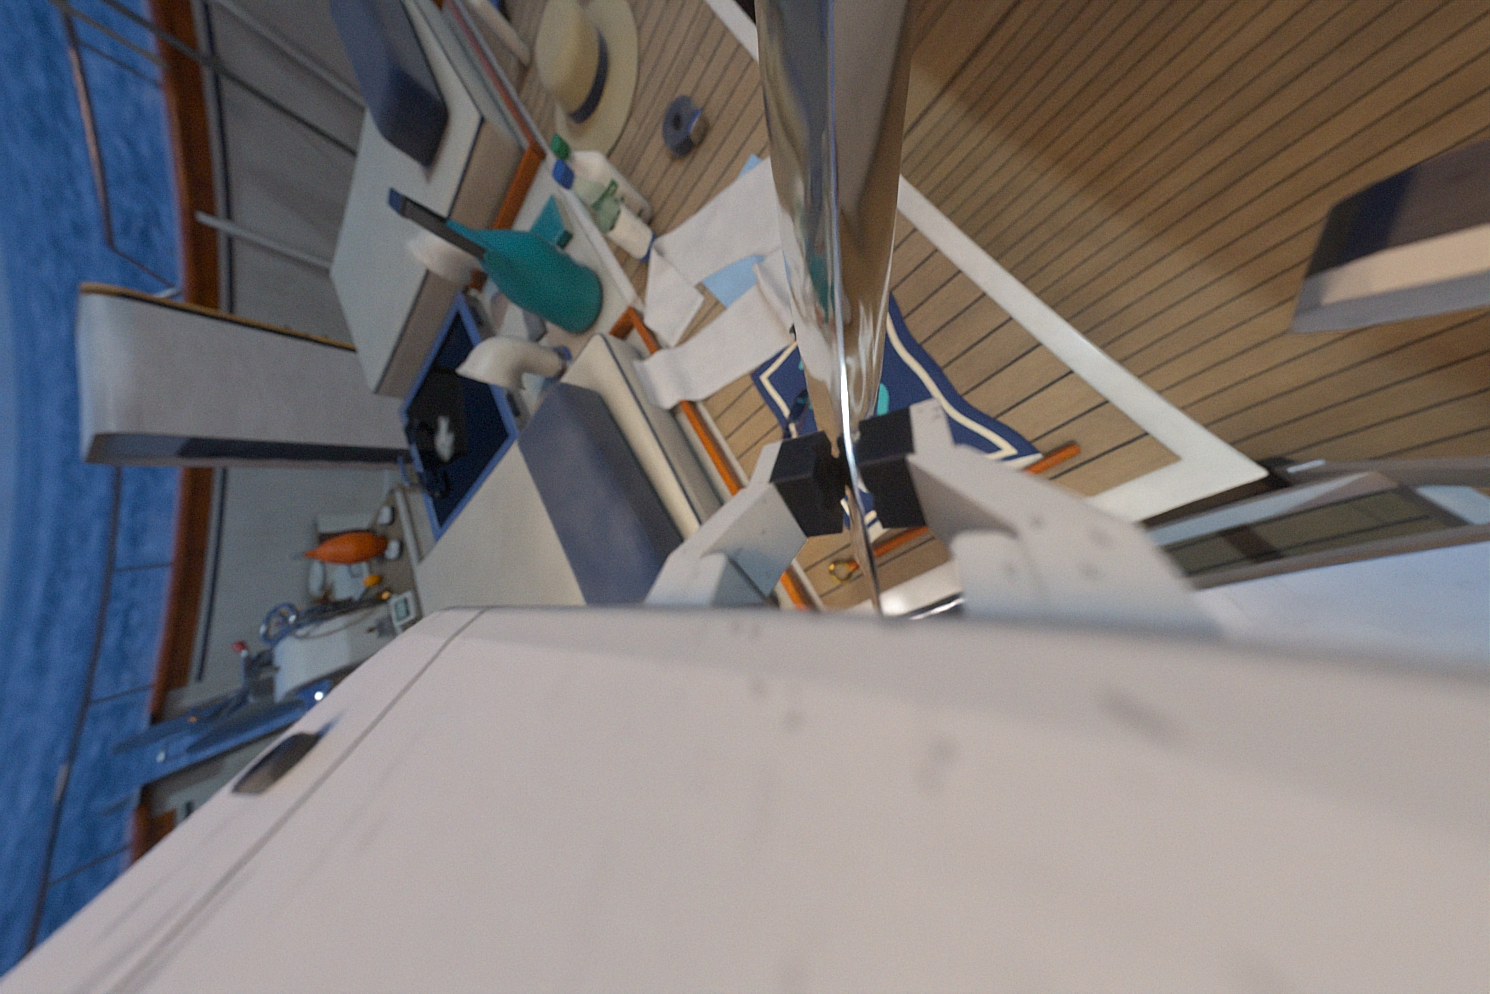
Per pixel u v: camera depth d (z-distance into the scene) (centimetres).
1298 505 61.0
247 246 223.4
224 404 148.1
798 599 57.2
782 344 62.5
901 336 52.7
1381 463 59.7
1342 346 72.4
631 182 83.7
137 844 209.6
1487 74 69.8
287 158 222.7
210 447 158.2
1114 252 85.6
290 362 162.7
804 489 6.3
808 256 8.3
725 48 70.1
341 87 223.9
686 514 59.1
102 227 205.3
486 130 97.8
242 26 204.9
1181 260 81.0
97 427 133.3
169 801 224.6
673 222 76.9
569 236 94.9
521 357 85.6
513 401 103.1
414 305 121.4
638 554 50.7
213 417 145.7
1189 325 80.0
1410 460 57.8
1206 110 81.1
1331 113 74.8
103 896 5.3
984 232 97.8
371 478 288.6
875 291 9.1
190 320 148.1
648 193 80.8
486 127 97.5
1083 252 88.1
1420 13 72.6
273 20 209.0
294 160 224.3
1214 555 77.9
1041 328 45.2
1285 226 75.7
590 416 61.6
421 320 125.7
